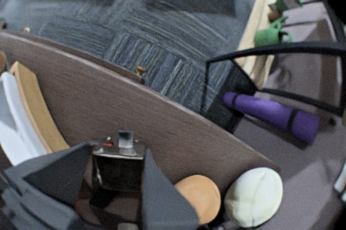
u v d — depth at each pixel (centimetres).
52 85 8.2
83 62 8.3
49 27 36.2
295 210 13.9
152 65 59.7
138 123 11.0
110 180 9.3
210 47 59.6
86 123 10.2
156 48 56.6
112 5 42.2
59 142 8.8
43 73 7.5
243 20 53.2
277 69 47.8
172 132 11.8
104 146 9.2
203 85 67.3
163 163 13.0
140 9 46.4
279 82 45.6
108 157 8.5
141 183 9.9
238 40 59.1
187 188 10.4
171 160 13.0
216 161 14.3
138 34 52.4
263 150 45.2
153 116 11.0
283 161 31.9
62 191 5.2
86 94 9.3
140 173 9.4
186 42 57.3
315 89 21.1
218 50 60.7
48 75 7.8
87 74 8.7
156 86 63.9
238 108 58.6
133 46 54.5
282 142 36.1
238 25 54.8
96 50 51.6
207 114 74.2
